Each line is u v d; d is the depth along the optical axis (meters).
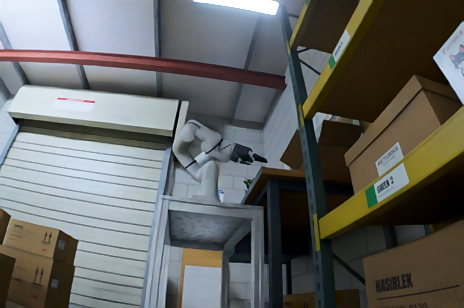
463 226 0.345
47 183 2.831
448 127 0.323
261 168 1.025
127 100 3.316
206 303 2.420
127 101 3.307
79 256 2.455
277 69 3.182
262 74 3.129
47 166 2.962
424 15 0.578
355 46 0.658
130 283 2.425
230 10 2.513
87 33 2.687
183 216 1.109
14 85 3.332
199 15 2.567
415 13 0.579
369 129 0.666
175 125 3.414
